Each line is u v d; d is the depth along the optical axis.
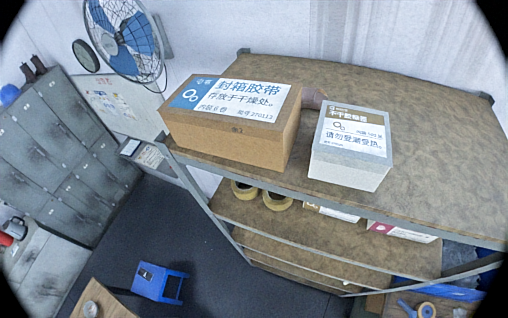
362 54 0.575
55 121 1.465
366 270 0.888
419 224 0.298
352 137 0.312
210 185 2.042
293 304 1.591
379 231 0.617
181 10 0.693
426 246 0.555
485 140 0.352
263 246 1.057
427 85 0.503
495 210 0.255
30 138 1.277
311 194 0.367
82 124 1.734
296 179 0.377
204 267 1.905
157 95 1.186
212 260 1.943
